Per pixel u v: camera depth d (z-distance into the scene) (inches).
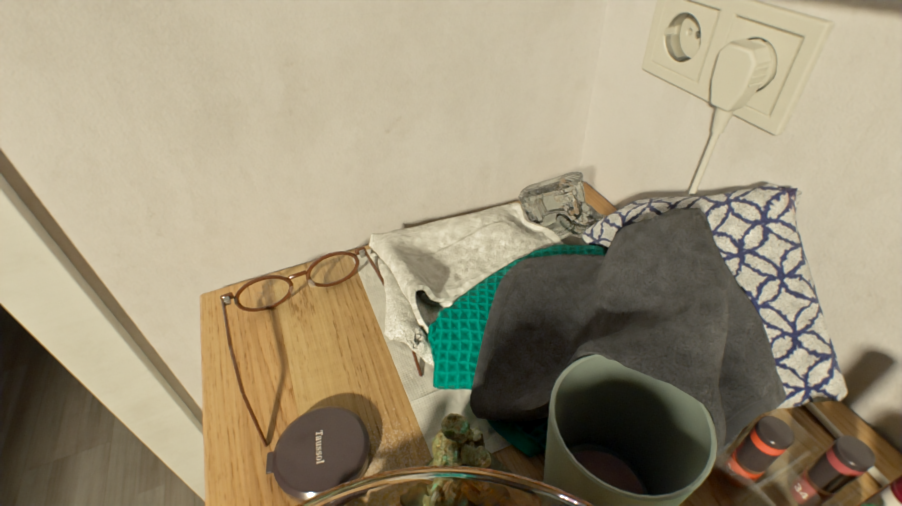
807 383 12.94
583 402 11.89
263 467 13.31
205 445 13.88
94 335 18.07
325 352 16.22
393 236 17.83
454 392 14.81
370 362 15.84
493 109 19.70
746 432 13.52
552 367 13.24
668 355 9.95
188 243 17.96
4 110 13.20
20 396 49.41
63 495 41.60
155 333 19.89
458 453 11.26
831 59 11.93
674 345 10.08
